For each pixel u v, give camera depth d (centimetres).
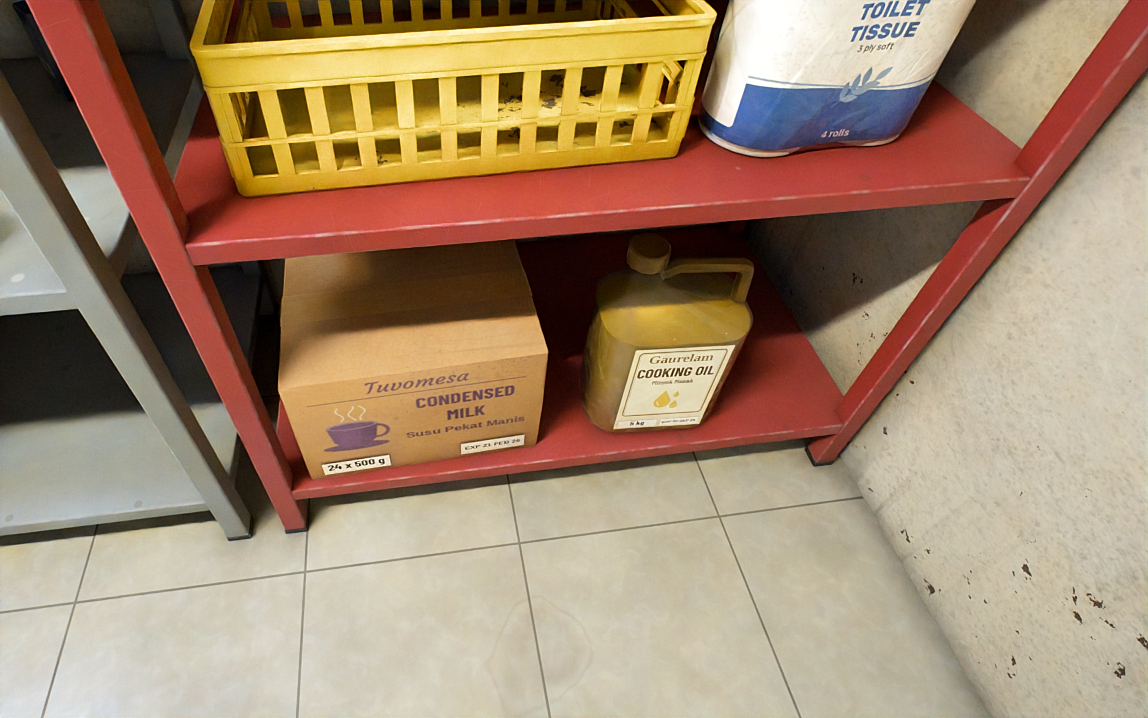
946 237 78.2
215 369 64.8
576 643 83.0
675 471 100.1
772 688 79.8
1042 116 65.2
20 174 46.5
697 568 89.8
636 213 57.8
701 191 59.5
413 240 56.4
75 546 90.8
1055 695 69.3
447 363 73.8
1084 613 65.4
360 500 96.1
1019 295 69.4
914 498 87.2
